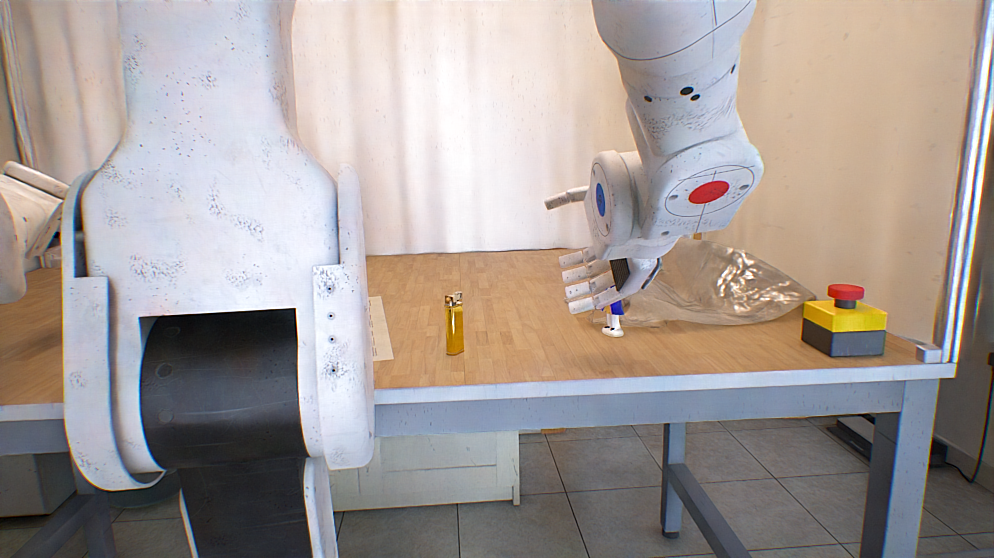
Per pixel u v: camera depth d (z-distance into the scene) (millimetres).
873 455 817
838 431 2260
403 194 1528
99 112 1451
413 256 1518
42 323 1005
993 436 1879
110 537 1628
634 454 2156
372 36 1450
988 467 1890
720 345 824
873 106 900
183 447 492
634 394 736
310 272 501
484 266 1377
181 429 485
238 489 534
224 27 476
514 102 1507
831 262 992
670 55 348
